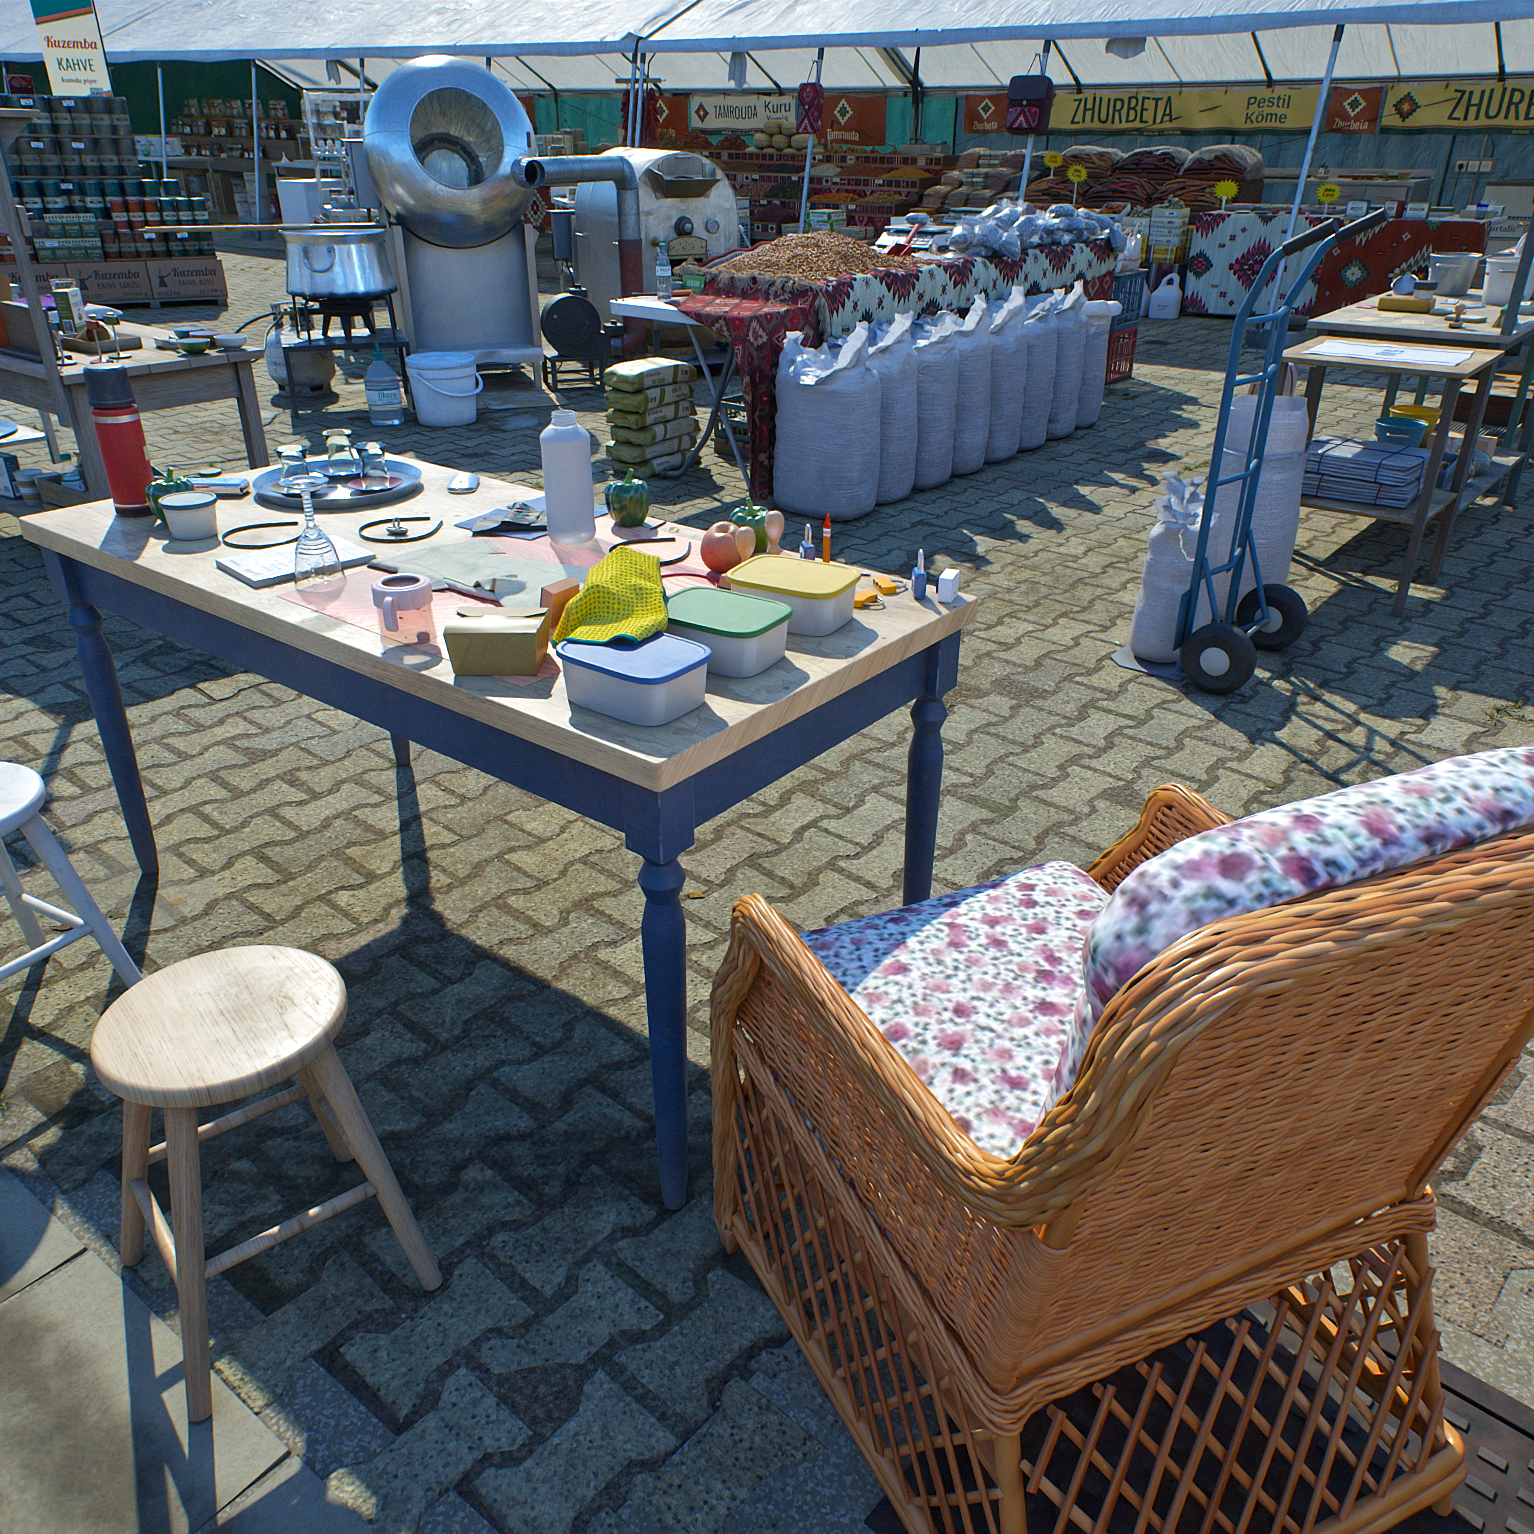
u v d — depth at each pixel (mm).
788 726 1761
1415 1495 1434
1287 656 3829
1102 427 6614
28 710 3464
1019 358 5751
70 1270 1805
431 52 12908
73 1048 2222
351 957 2455
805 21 10565
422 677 1735
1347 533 4941
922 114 14801
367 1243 1840
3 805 2064
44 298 4700
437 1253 1822
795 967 1342
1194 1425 1296
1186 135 13114
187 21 16856
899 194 12170
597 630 1676
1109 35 8885
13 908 2364
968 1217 1171
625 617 1709
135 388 3999
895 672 1954
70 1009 2320
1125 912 928
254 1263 1813
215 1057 1518
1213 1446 1310
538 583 2056
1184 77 12910
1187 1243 1211
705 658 1602
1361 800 987
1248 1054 996
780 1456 1551
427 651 1800
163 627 2257
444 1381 1644
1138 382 7711
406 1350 1684
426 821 2925
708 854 2797
